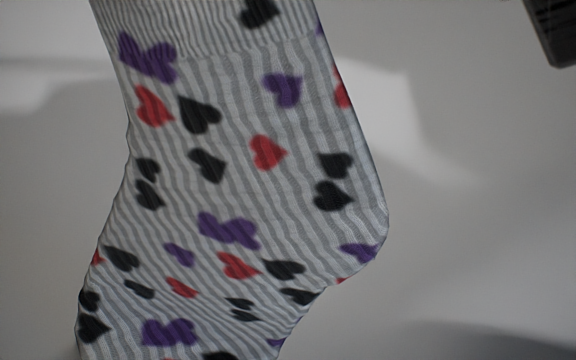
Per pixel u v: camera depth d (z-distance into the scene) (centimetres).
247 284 47.9
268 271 46.6
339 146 40.9
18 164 61.7
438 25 71.9
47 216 59.7
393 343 56.8
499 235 61.8
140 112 43.3
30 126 63.4
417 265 60.0
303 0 37.8
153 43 40.5
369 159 41.1
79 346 54.1
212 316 52.0
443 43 70.9
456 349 57.0
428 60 69.8
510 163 65.1
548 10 28.7
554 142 66.5
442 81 68.8
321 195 42.4
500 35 71.8
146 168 45.2
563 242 61.9
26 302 56.3
